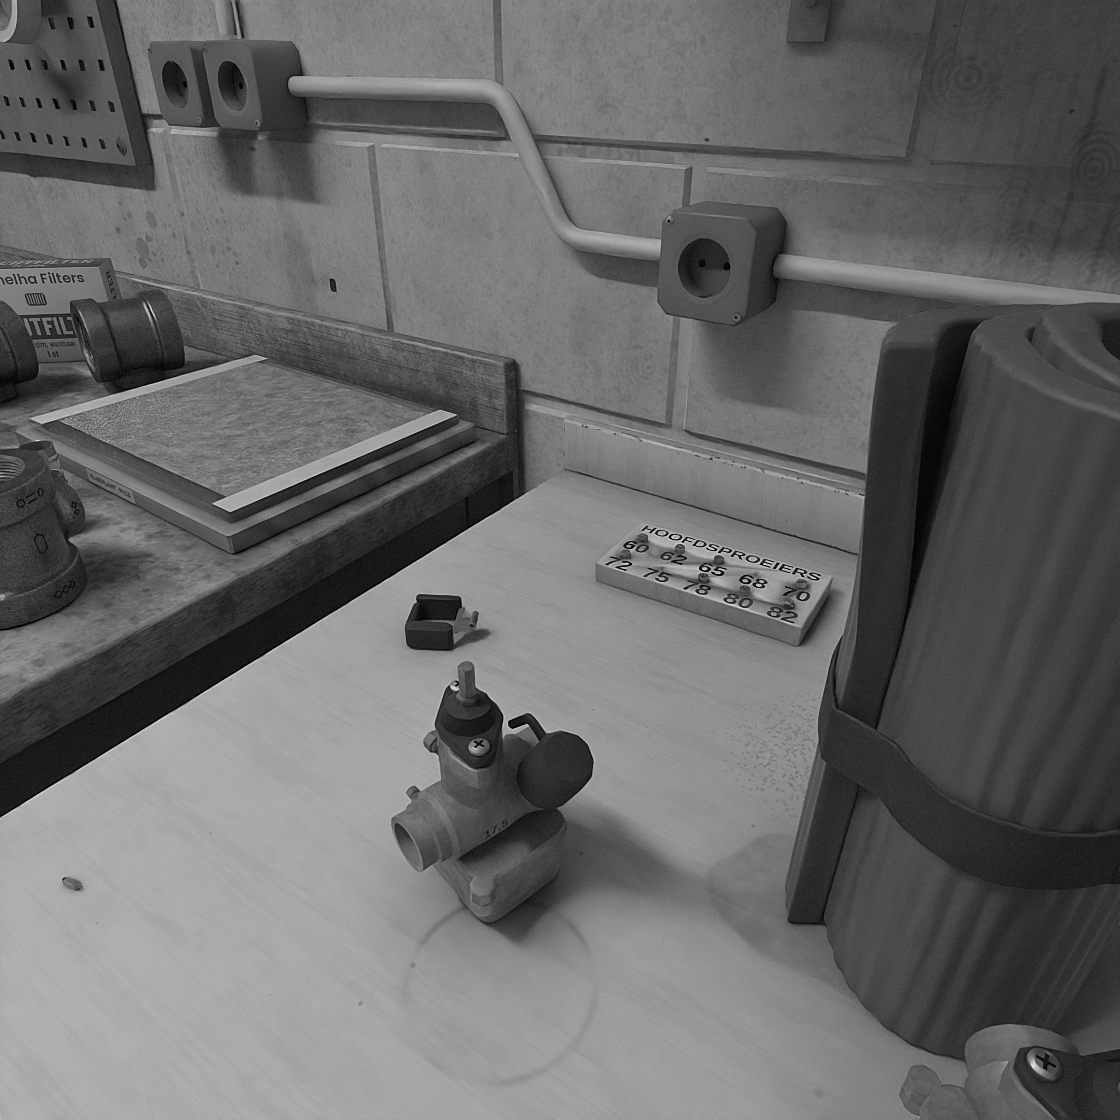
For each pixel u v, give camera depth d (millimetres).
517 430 788
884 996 306
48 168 1040
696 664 505
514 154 657
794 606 532
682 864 378
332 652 513
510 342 739
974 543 224
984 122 471
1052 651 213
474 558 612
